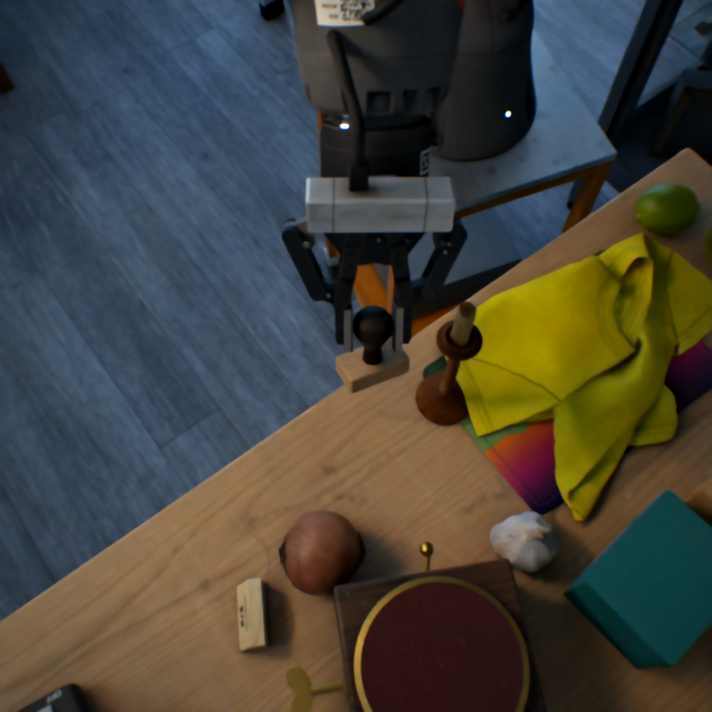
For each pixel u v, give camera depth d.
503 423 0.777
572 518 0.744
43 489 1.643
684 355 0.815
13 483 1.649
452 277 1.489
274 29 2.218
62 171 2.004
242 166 2.008
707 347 0.819
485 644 0.597
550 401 0.773
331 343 1.788
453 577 0.631
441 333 0.673
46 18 2.241
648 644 0.616
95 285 1.857
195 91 2.119
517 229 1.921
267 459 0.771
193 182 1.987
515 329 0.817
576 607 0.707
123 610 0.710
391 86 0.459
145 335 1.799
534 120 1.198
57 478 1.653
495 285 0.855
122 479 1.652
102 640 0.699
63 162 2.016
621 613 0.625
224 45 2.192
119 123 2.072
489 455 0.769
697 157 0.930
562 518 0.744
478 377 0.799
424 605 0.610
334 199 0.458
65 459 1.671
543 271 0.863
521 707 0.579
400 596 0.613
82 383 1.748
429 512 0.747
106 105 2.099
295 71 2.149
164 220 1.937
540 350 0.805
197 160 2.017
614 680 0.683
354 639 0.611
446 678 0.587
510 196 1.166
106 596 0.715
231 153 2.027
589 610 0.684
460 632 0.601
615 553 0.646
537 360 0.801
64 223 1.934
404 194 0.462
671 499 0.665
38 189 1.980
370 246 0.547
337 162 0.502
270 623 0.704
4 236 1.919
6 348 1.786
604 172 1.206
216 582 0.720
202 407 1.722
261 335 1.798
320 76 0.468
